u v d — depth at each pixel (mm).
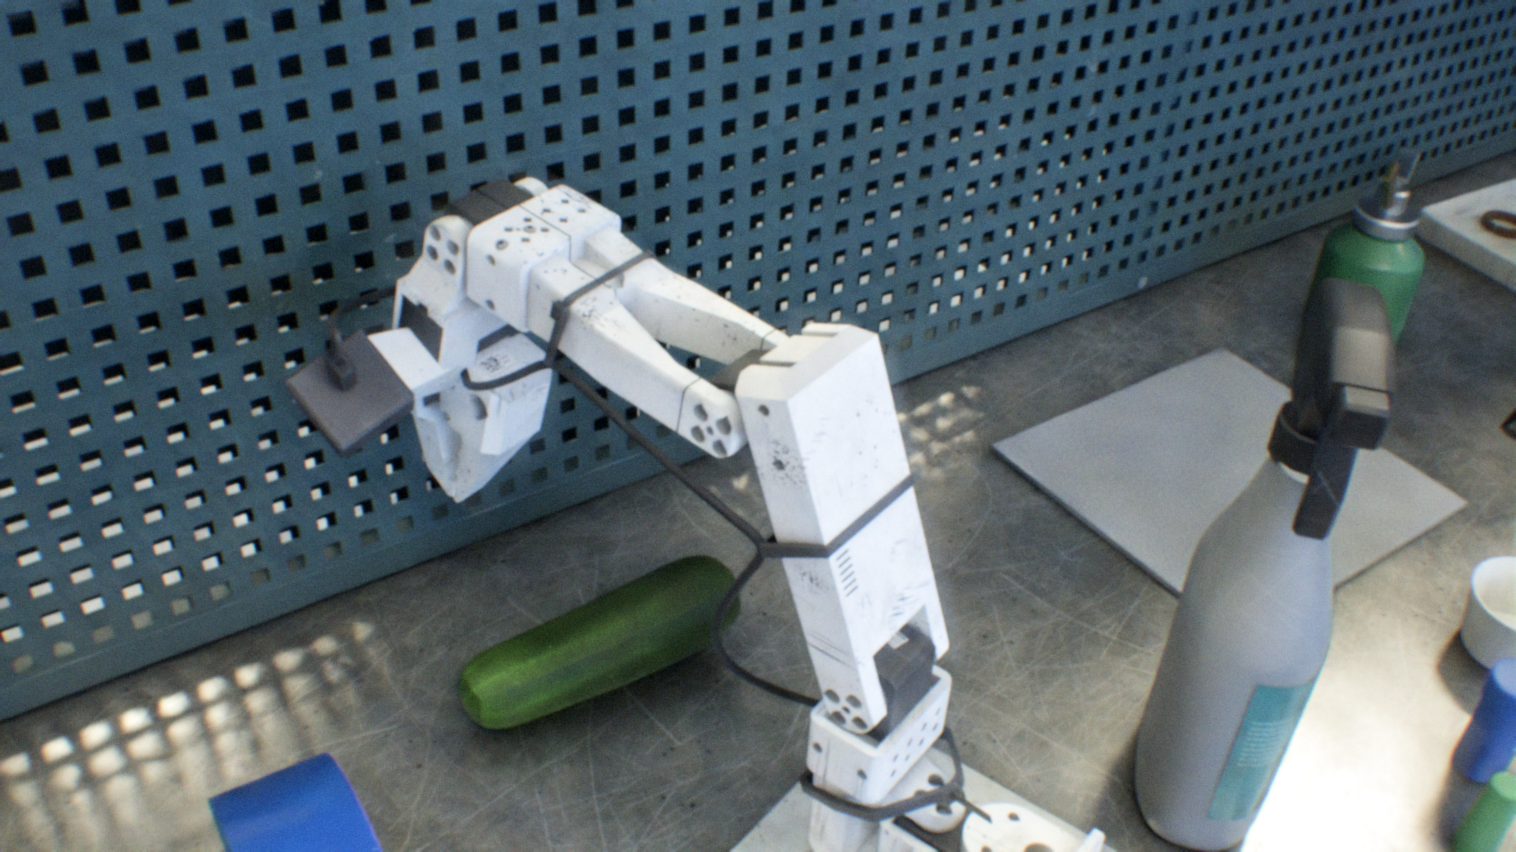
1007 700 699
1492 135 1239
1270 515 540
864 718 497
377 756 656
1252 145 1016
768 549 476
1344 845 628
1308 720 691
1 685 648
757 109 732
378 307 663
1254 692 554
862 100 771
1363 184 1143
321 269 659
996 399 912
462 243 519
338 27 578
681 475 489
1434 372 958
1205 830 610
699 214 748
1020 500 829
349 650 711
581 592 753
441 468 638
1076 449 864
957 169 845
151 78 543
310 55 577
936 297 898
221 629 709
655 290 514
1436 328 1007
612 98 677
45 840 605
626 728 676
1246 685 555
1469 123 1199
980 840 518
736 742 672
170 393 647
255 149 585
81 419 626
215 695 682
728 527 800
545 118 661
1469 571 787
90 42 522
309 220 618
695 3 674
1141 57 923
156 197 571
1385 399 459
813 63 737
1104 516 812
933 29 773
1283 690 552
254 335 657
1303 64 1038
